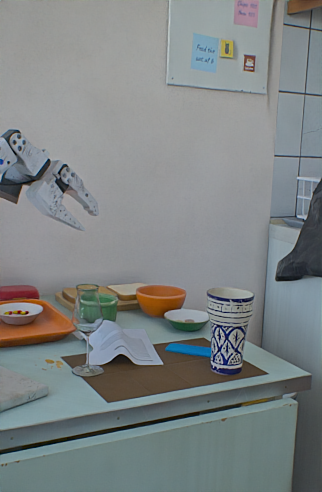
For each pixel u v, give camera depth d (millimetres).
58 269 1475
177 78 1518
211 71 1559
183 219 1615
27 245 1427
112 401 885
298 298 1661
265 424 966
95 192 1482
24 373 977
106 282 1543
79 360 1044
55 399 885
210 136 1605
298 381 1021
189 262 1649
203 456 918
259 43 1612
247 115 1647
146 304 1297
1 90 1333
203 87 1558
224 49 1557
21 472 780
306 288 1629
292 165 1753
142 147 1518
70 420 831
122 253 1548
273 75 1663
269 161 1711
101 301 1309
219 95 1594
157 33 1480
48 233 1446
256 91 1636
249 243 1733
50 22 1355
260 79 1635
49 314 1268
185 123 1563
